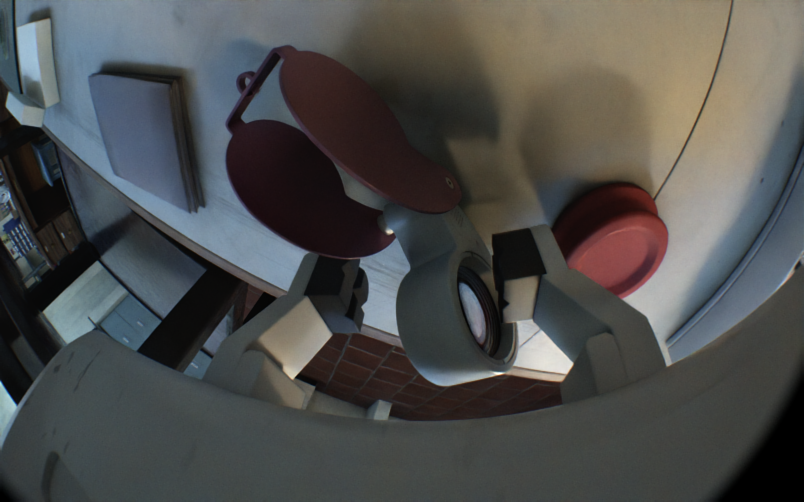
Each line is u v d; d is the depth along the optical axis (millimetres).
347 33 72
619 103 57
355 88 68
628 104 56
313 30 74
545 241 58
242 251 128
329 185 81
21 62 125
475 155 77
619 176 65
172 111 92
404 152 66
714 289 63
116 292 2106
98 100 106
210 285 374
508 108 68
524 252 58
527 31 59
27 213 1215
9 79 185
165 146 101
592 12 51
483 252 78
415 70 71
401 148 66
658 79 50
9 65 170
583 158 67
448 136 76
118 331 1821
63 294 1962
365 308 120
